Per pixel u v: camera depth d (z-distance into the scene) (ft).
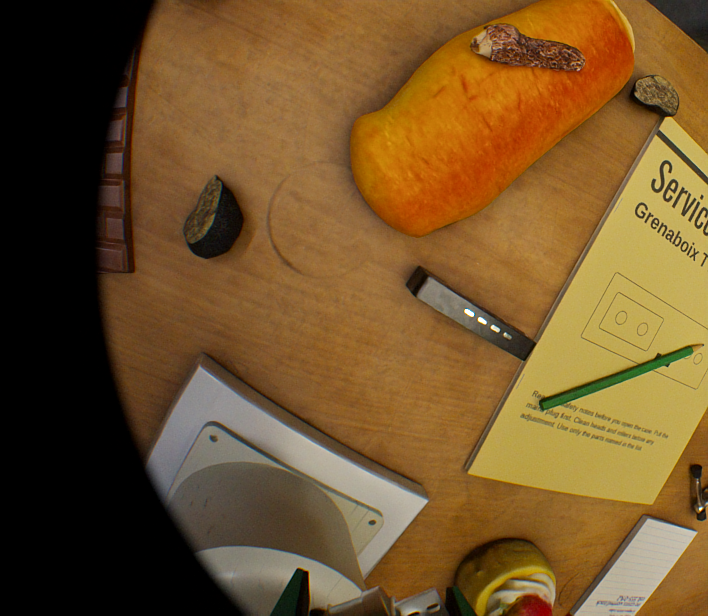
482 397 1.011
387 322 0.852
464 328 0.956
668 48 1.127
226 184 0.624
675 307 1.295
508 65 0.722
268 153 0.662
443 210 0.730
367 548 0.828
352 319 0.808
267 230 0.684
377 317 0.838
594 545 1.337
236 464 0.622
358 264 0.799
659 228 1.201
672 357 1.298
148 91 0.495
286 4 0.619
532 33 0.739
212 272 0.630
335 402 0.807
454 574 1.042
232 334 0.666
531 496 1.149
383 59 0.751
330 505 0.729
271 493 0.606
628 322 1.202
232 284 0.656
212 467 0.591
